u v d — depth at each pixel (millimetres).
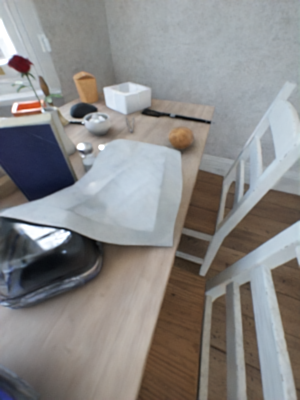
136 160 353
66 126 668
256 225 1228
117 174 323
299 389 706
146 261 298
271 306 283
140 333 230
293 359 757
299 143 363
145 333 230
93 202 293
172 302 507
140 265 294
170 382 399
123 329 233
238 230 1199
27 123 280
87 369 208
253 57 987
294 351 774
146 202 298
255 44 952
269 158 1337
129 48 1163
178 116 709
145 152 374
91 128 575
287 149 390
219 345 781
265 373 256
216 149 1439
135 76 1268
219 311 868
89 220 272
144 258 302
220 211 773
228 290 424
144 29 1069
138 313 246
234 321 364
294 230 271
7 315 246
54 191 380
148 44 1112
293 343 792
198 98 1223
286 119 477
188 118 699
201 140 592
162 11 990
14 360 215
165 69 1172
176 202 319
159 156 362
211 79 1121
